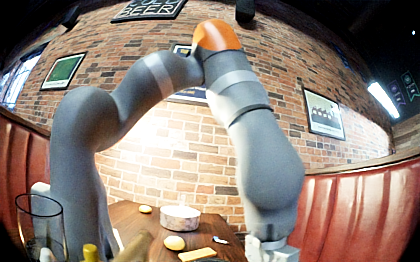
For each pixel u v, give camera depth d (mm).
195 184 966
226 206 950
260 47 1485
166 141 1020
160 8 1456
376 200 220
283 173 164
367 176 300
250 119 209
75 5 1614
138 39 1277
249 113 216
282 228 178
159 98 339
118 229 391
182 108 1110
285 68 1445
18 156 208
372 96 2049
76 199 180
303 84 1425
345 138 1303
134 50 1223
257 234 196
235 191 990
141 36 1297
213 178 996
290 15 2138
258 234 196
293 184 161
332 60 1863
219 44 286
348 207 341
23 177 224
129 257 64
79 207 180
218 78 284
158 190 915
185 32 1386
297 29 1924
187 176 974
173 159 993
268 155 176
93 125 228
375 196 231
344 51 2321
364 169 355
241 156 198
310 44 1828
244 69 280
